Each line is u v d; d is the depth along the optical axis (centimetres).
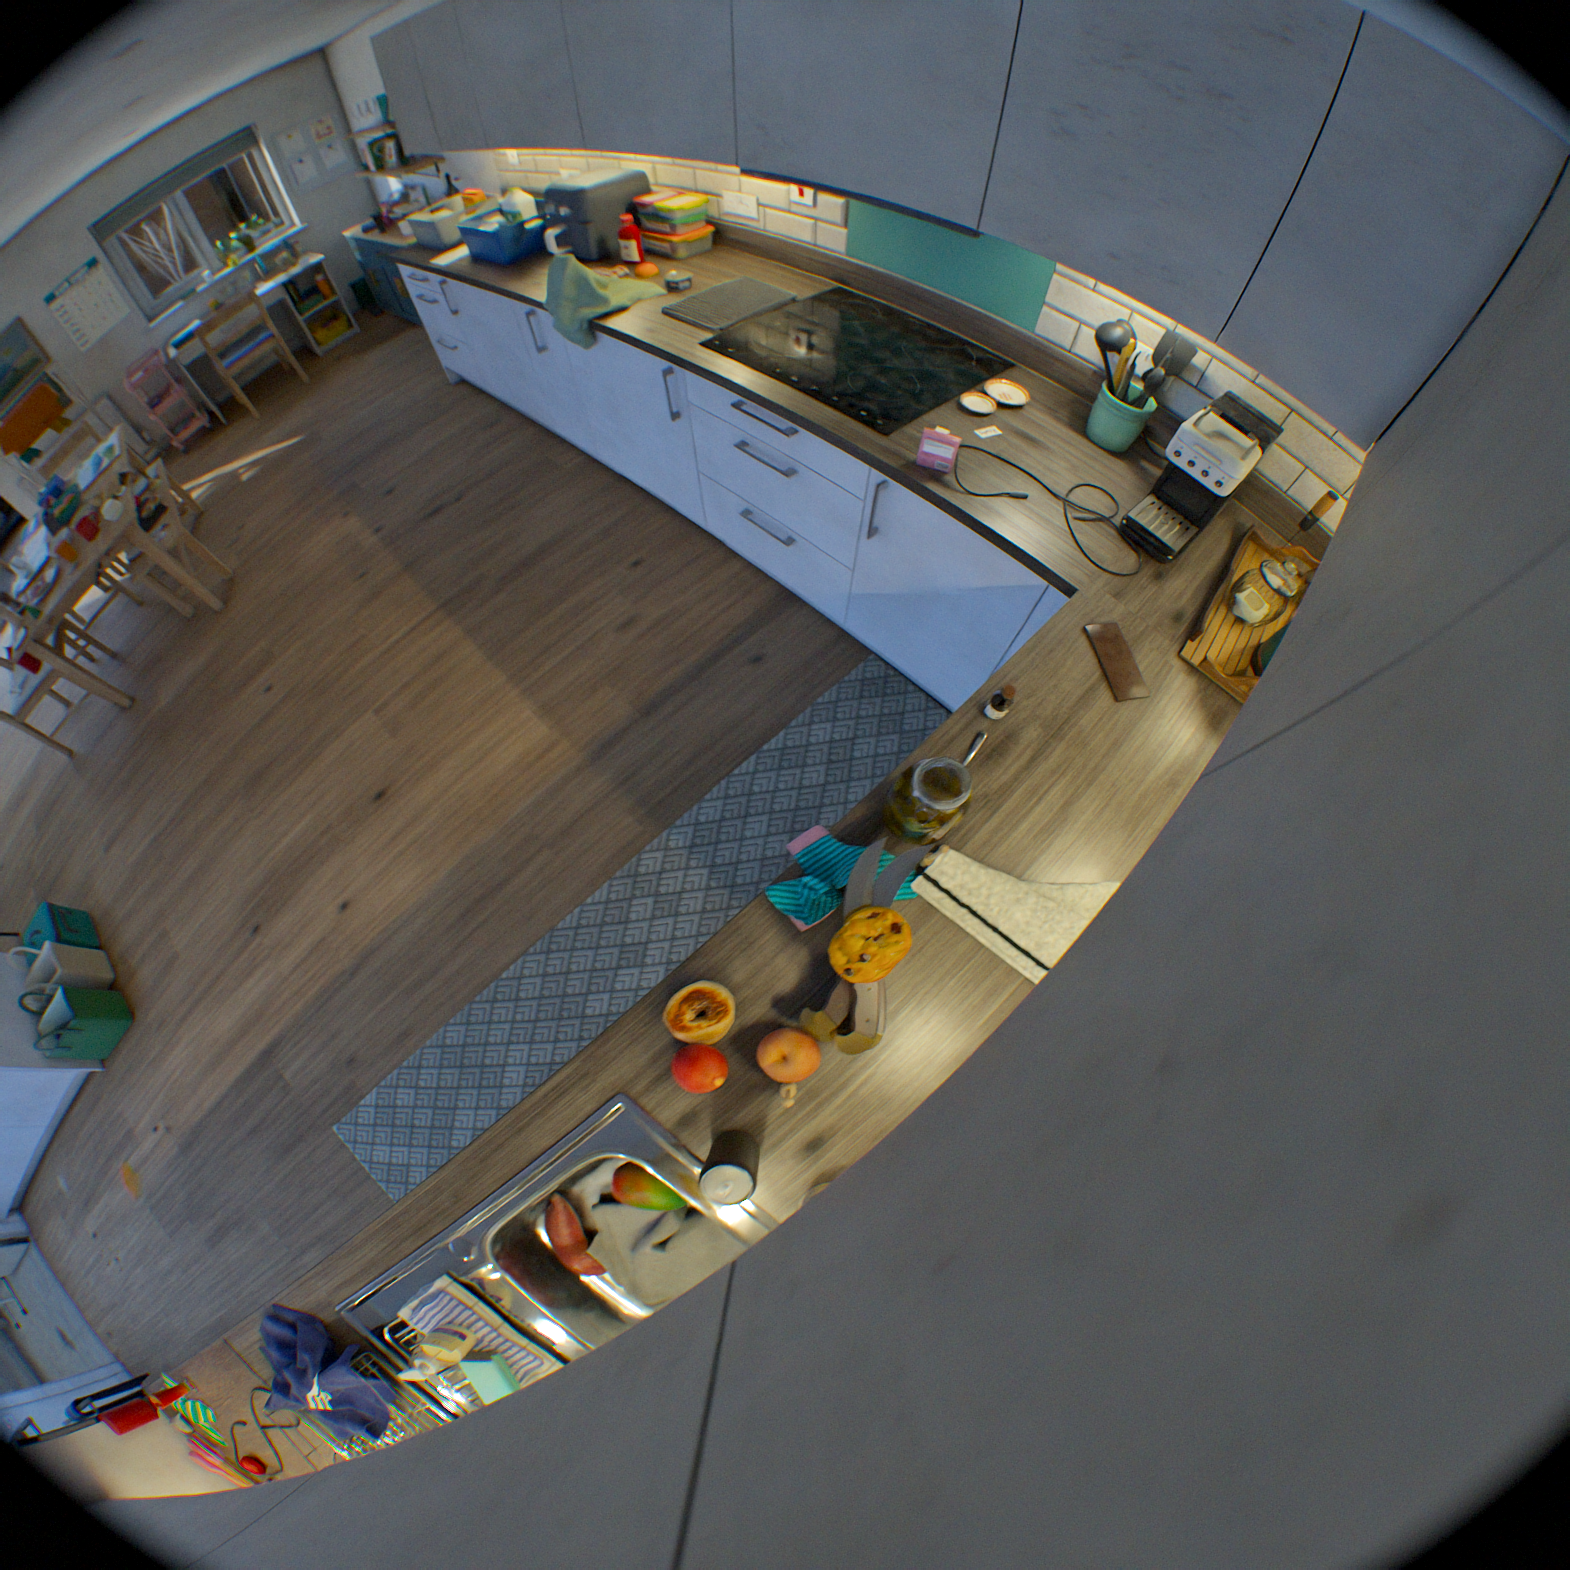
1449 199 20.0
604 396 177.9
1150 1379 7.4
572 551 221.8
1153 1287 10.3
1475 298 29.3
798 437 134.9
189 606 215.5
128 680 207.8
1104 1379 8.3
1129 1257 12.1
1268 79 23.1
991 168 66.1
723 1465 11.9
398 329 294.0
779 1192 76.3
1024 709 100.9
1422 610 24.0
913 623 164.7
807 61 58.7
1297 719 33.5
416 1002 167.9
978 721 100.1
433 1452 20.4
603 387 173.5
